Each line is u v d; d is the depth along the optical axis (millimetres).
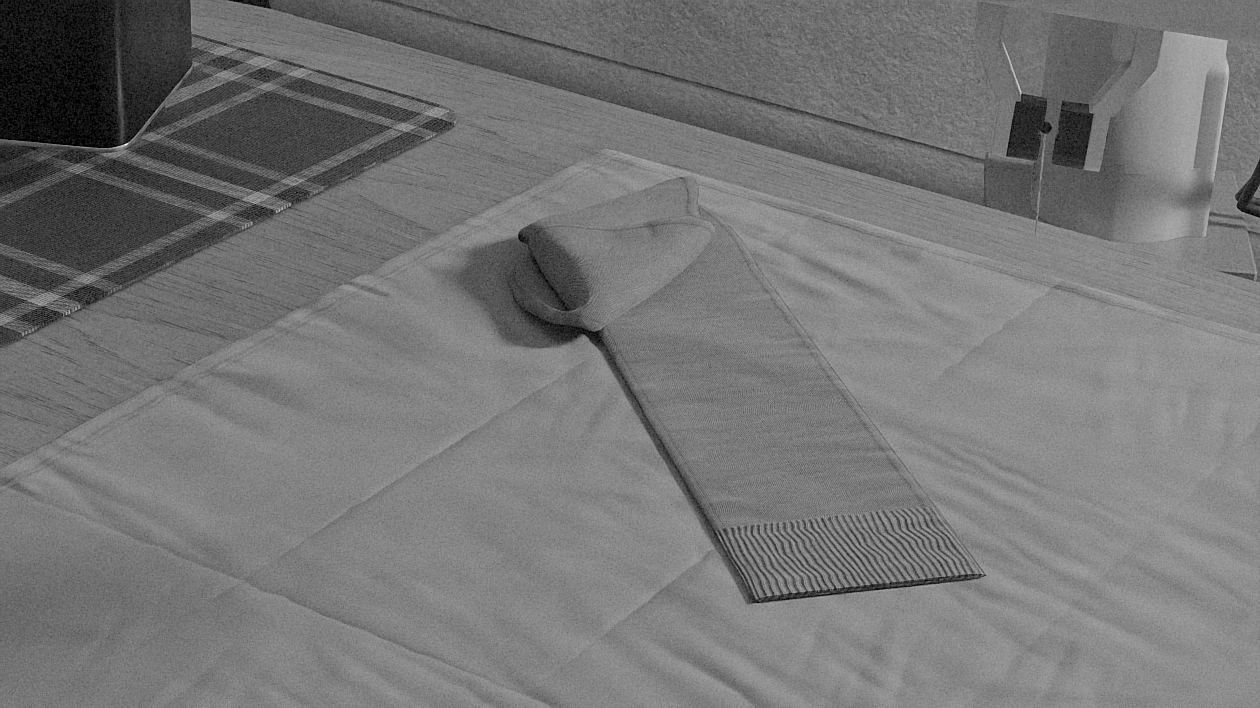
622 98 2459
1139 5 823
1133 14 825
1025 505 911
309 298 1031
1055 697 810
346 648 817
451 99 1217
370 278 1047
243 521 881
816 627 839
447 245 1077
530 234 1060
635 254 1036
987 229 1114
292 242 1075
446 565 862
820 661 822
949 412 968
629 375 979
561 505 899
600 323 1001
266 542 870
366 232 1086
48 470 905
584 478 915
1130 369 1004
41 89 1087
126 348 988
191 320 1010
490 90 1228
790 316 1028
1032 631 842
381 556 865
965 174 2290
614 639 828
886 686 811
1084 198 1467
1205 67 1438
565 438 940
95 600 835
